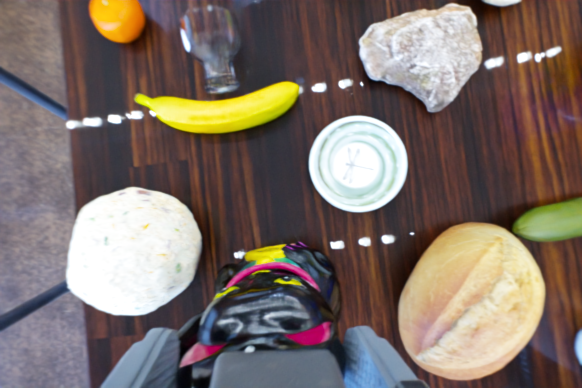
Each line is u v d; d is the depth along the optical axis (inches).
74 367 50.05
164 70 12.71
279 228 12.04
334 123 11.09
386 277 11.61
